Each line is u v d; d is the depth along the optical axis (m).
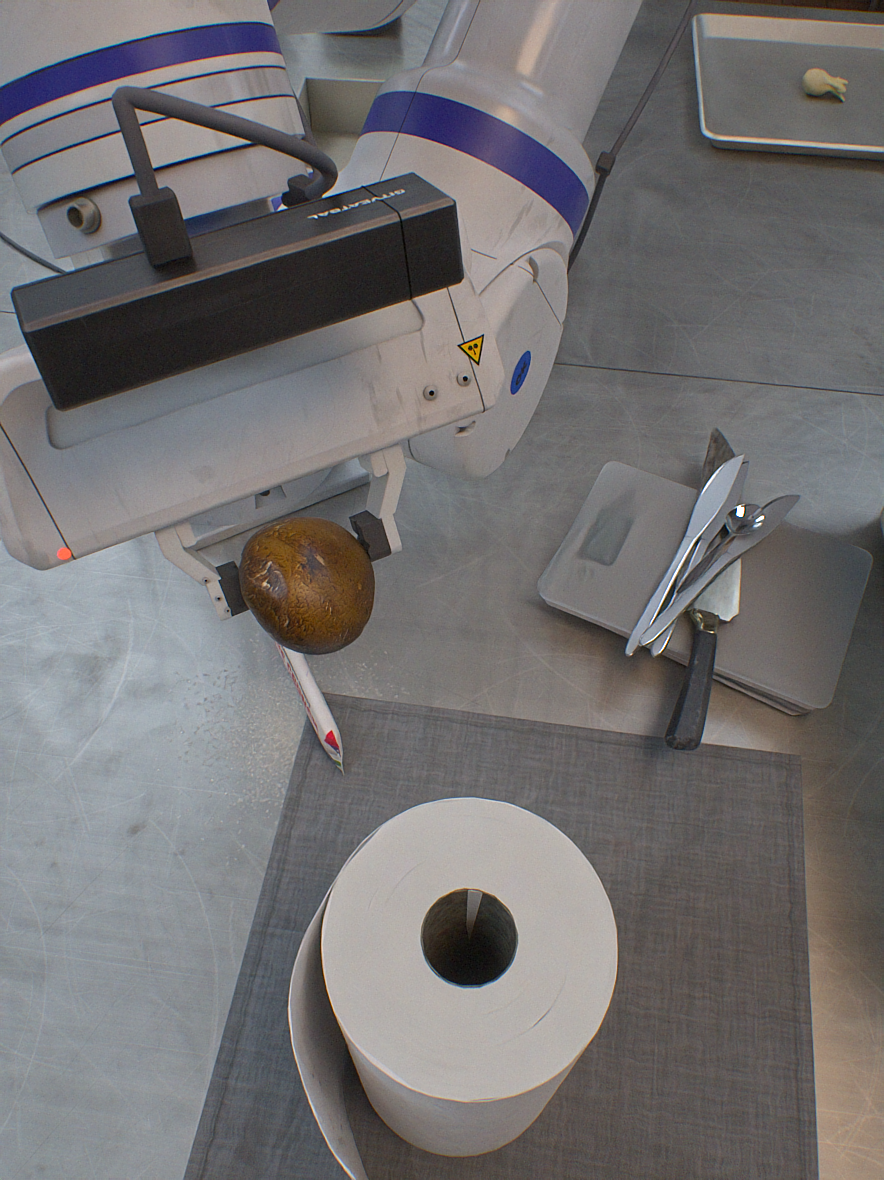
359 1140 0.558
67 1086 0.574
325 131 1.185
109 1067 0.580
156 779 0.690
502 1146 0.557
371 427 0.371
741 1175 0.550
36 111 0.287
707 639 0.704
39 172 0.298
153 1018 0.597
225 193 0.302
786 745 0.710
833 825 0.674
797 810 0.679
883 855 0.662
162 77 0.283
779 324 0.987
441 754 0.702
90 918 0.632
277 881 0.646
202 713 0.721
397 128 0.576
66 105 0.283
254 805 0.679
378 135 0.586
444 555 0.809
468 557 0.808
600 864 0.656
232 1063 0.582
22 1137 0.558
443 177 0.565
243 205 0.323
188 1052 0.586
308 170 0.633
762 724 0.720
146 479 0.346
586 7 0.582
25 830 0.666
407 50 1.316
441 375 0.375
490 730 0.713
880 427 0.902
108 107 0.282
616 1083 0.577
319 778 0.690
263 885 0.644
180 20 0.281
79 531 0.343
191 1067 0.581
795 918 0.635
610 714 0.724
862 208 1.109
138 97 0.234
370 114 0.607
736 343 0.969
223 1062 0.582
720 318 0.992
